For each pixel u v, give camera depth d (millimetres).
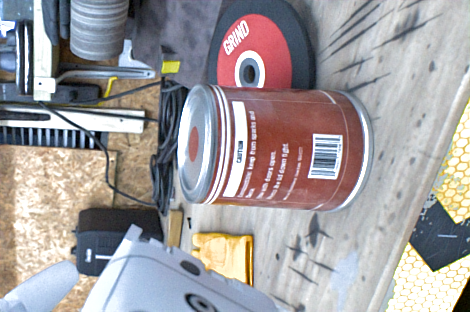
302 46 383
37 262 1275
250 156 308
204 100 334
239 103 319
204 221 715
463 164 250
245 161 309
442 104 246
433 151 251
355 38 331
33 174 1157
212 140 308
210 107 316
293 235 411
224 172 313
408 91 273
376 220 296
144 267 95
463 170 252
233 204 344
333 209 339
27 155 1135
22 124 1093
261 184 316
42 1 599
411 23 273
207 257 611
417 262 279
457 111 239
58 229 1223
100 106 1079
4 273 1300
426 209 263
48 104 1086
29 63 841
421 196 261
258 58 446
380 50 302
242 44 469
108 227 1070
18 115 1073
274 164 308
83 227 1078
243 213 543
